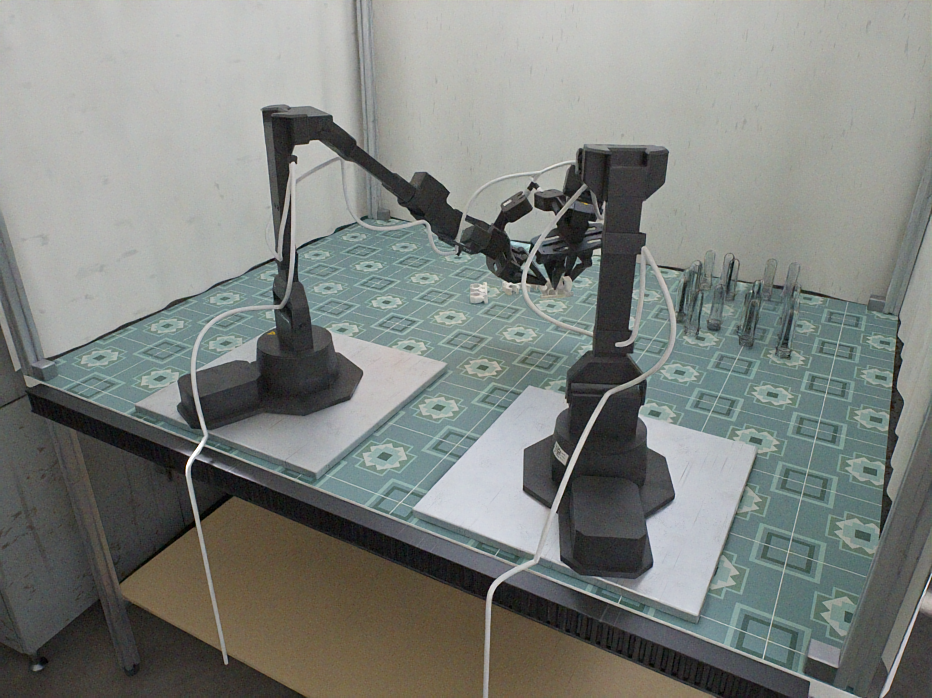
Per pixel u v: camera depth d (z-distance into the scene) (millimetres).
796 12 1469
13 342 1297
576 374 962
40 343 1313
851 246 1593
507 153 1885
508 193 1930
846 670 747
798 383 1313
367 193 2108
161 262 1562
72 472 1418
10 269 1239
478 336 1471
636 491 932
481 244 1286
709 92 1614
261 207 1778
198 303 1606
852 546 947
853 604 861
